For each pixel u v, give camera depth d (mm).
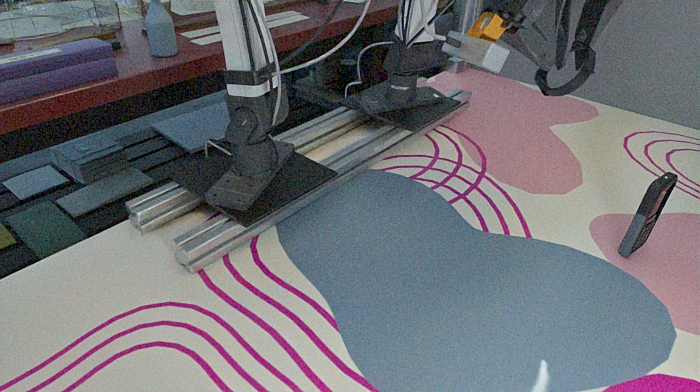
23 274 622
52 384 491
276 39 1494
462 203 790
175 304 587
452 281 635
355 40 1961
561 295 620
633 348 552
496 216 762
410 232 721
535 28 506
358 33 1958
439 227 733
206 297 598
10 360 513
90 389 488
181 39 1435
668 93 1069
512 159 921
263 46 578
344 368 518
